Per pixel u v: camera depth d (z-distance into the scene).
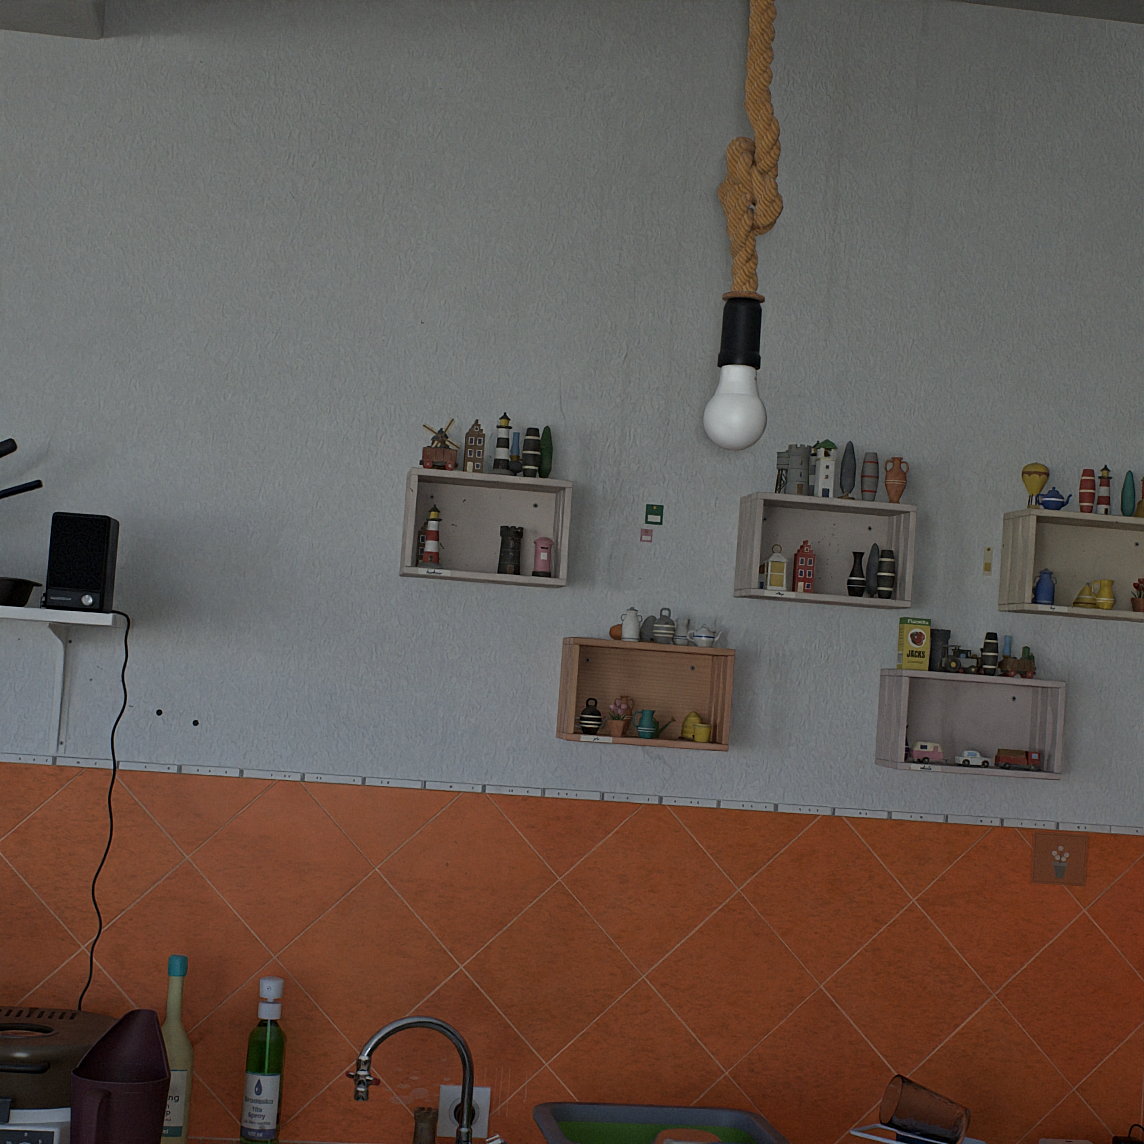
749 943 3.391
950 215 3.505
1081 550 3.506
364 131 3.369
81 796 3.250
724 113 3.457
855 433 3.465
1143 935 3.488
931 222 3.500
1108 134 3.552
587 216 3.416
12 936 3.225
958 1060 3.433
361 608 3.335
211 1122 3.256
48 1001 3.229
